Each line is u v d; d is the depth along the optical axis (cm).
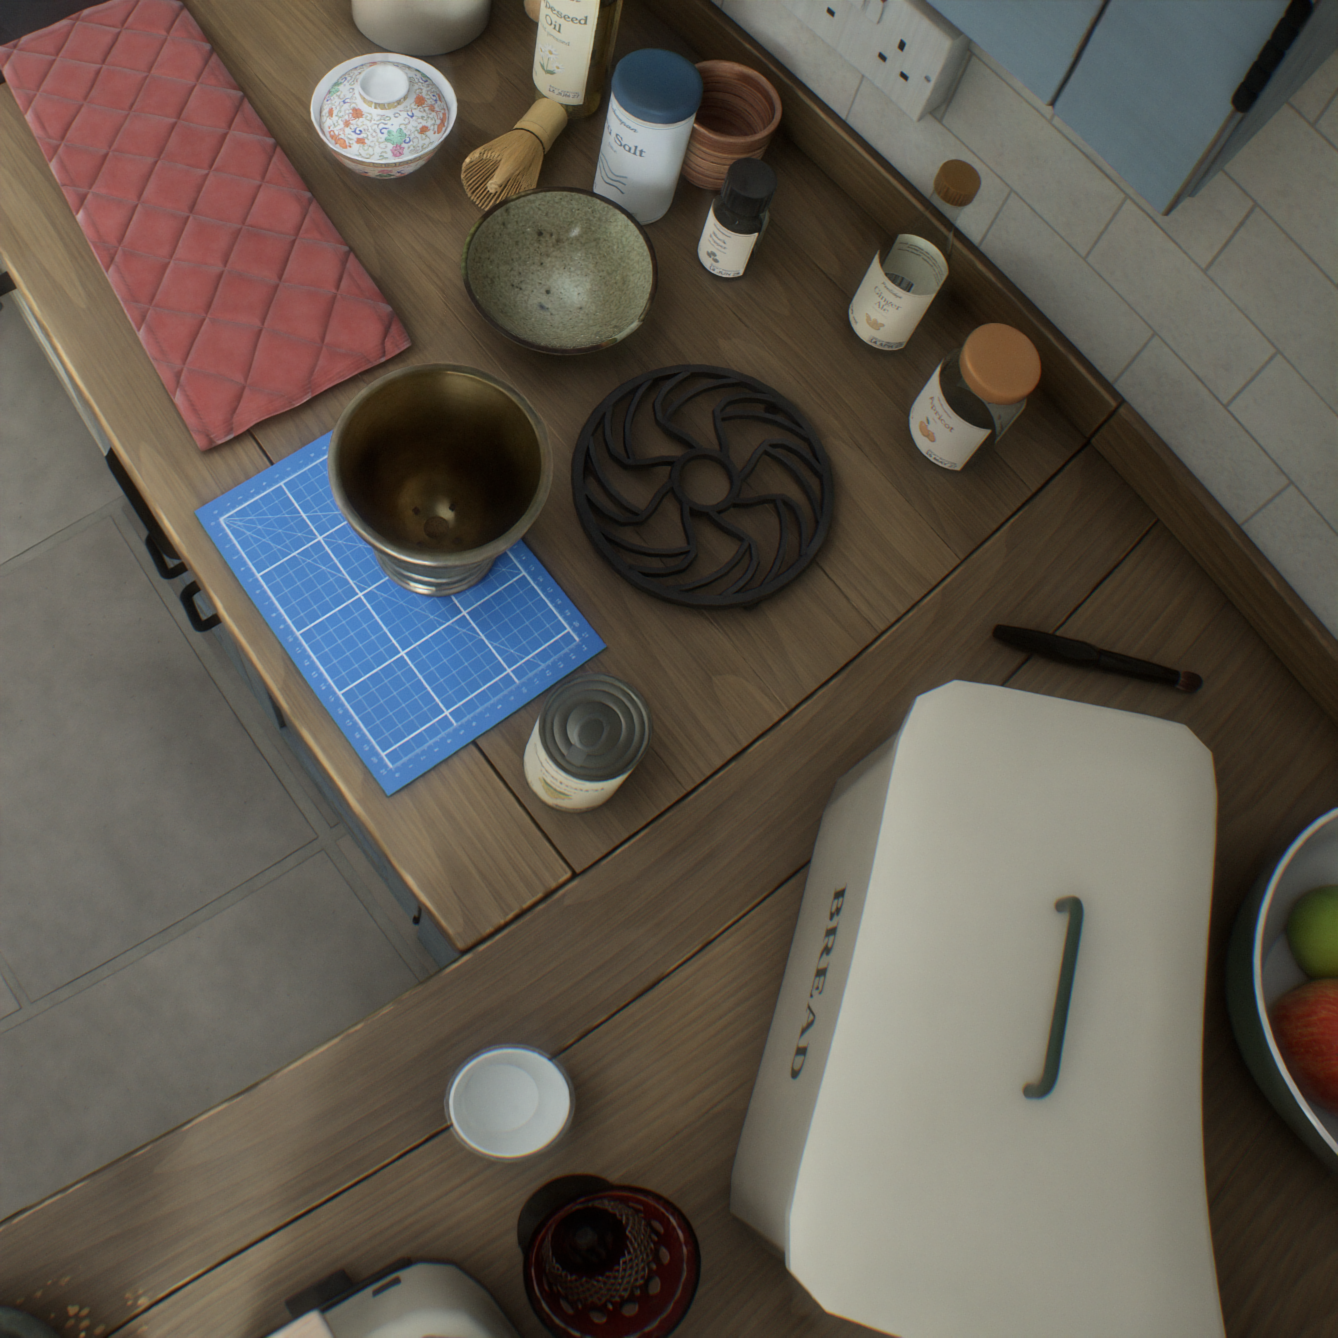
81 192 100.9
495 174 101.1
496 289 95.0
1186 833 57.0
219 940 150.3
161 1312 56.7
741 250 96.1
